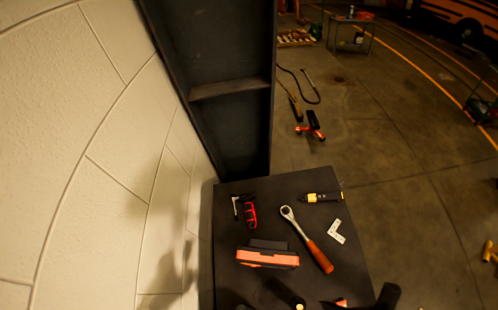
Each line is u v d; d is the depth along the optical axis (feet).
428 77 8.702
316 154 6.267
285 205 1.907
